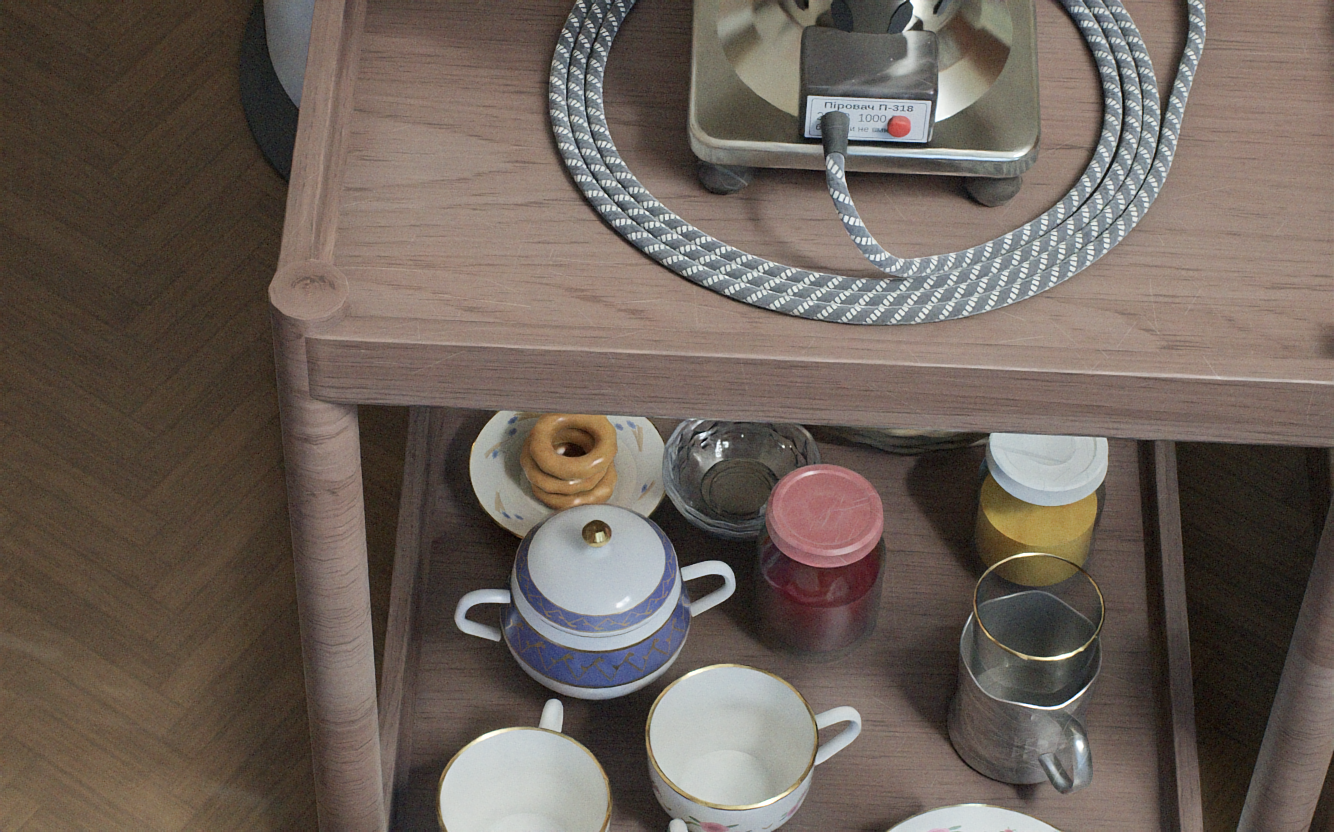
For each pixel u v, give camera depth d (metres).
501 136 1.365
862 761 1.858
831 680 1.891
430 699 1.876
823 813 1.837
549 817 1.819
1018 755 1.834
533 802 1.819
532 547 1.831
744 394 1.286
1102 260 1.332
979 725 1.829
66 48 2.354
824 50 1.306
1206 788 2.003
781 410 1.292
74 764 1.994
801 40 1.314
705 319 1.308
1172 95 1.380
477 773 1.805
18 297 2.214
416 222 1.335
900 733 1.870
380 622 2.062
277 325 1.275
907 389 1.280
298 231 1.301
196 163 2.291
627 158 1.359
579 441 1.957
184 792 1.984
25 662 2.037
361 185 1.347
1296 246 1.339
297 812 1.977
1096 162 1.355
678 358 1.271
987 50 1.343
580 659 1.820
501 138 1.364
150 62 2.348
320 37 1.366
